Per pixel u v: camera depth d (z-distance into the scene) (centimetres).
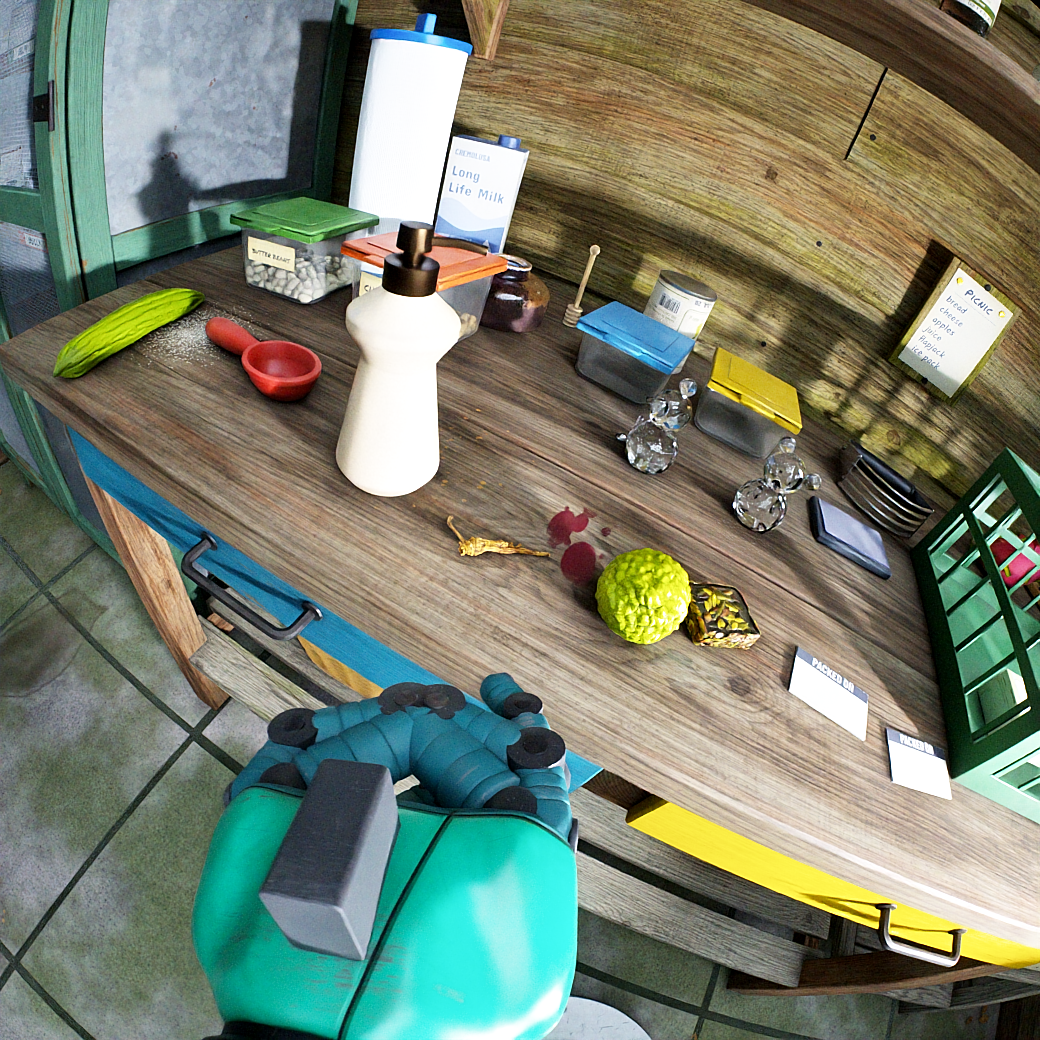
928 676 37.5
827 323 59.6
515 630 30.1
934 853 25.7
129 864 74.1
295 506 31.9
